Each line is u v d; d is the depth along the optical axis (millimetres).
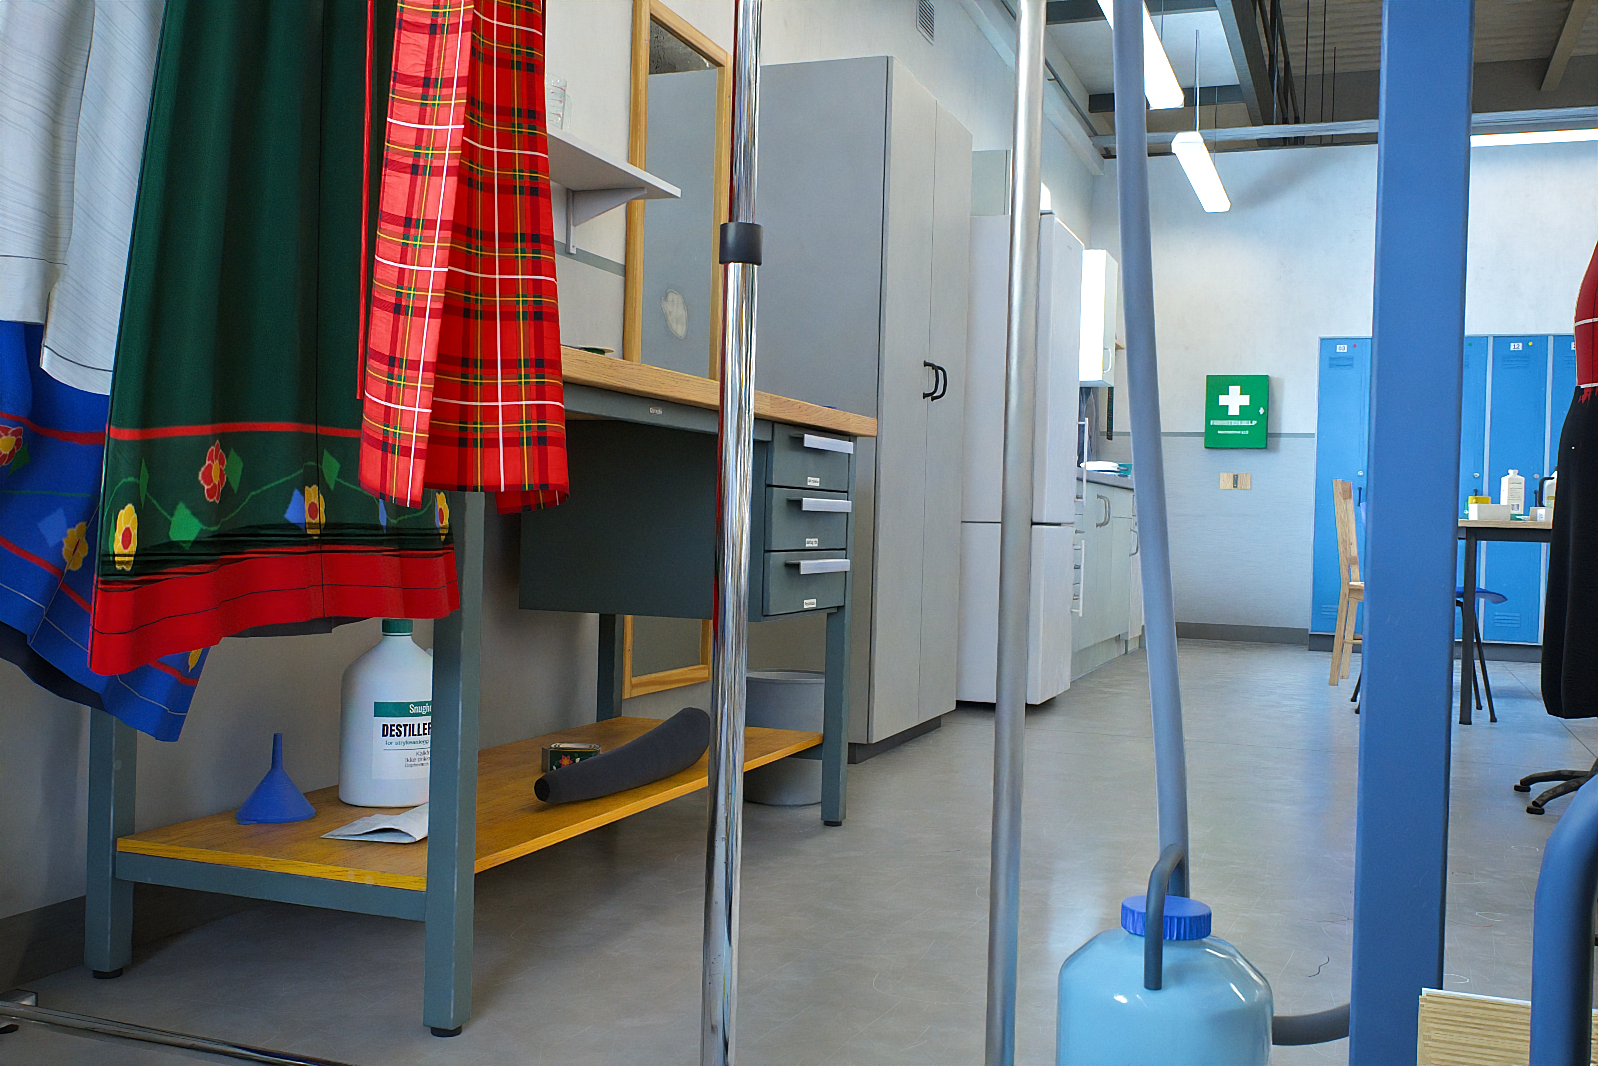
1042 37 1174
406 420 1382
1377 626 647
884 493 4262
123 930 2177
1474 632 5716
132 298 1314
